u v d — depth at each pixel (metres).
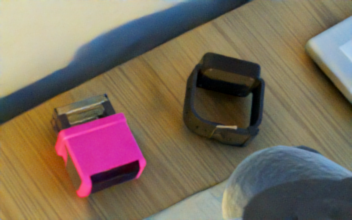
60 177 0.586
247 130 0.629
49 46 0.598
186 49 0.688
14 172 0.577
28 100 0.650
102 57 0.681
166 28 0.723
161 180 0.611
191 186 0.616
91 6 0.592
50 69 0.631
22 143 0.592
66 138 0.572
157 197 0.602
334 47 0.713
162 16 0.695
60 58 0.627
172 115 0.647
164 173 0.615
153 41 0.727
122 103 0.638
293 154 0.137
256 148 0.654
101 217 0.579
